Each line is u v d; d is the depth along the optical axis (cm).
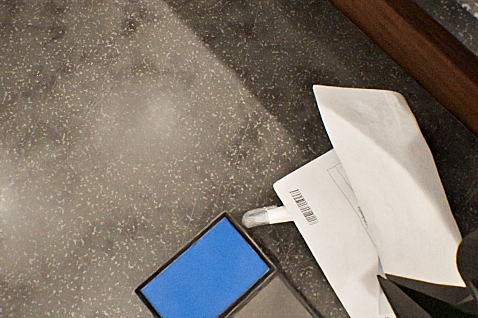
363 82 40.9
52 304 35.3
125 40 42.2
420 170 33.4
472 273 11.4
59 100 40.4
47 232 37.0
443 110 40.1
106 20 42.9
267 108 40.2
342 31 42.5
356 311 35.0
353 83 40.9
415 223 30.1
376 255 36.0
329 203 36.1
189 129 39.6
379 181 30.0
